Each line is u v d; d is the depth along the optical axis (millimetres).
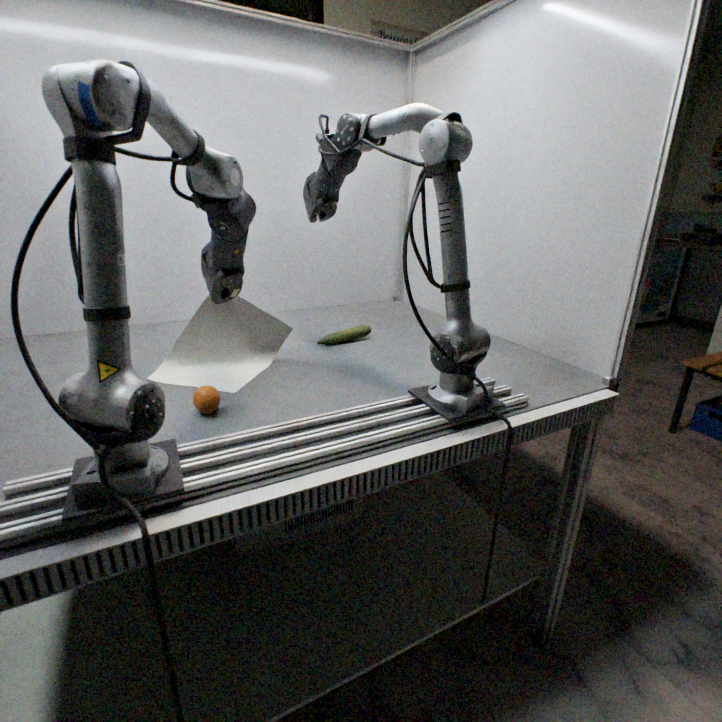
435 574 1164
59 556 459
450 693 1090
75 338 1166
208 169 622
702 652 1203
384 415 744
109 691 861
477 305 1339
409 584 1131
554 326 1091
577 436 1009
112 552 483
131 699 849
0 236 1087
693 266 4473
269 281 1462
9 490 530
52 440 674
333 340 1153
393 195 1587
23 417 741
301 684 886
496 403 784
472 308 1362
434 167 693
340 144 845
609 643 1226
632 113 855
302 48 1292
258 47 1236
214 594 1085
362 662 932
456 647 1205
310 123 1369
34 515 510
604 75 894
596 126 924
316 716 1032
